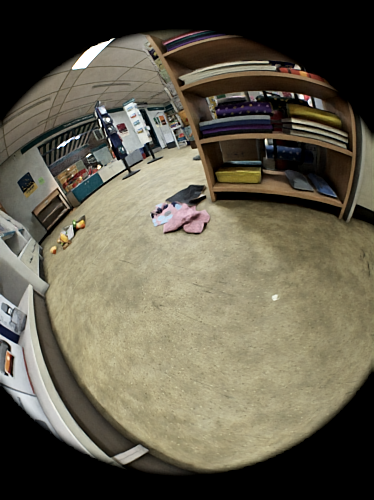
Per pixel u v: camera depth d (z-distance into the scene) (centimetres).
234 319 28.0
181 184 92.3
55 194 211.9
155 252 51.8
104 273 54.0
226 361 22.2
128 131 363.2
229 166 59.5
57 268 79.6
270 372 16.9
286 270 30.4
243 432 8.1
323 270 25.0
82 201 264.4
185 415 15.0
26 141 95.1
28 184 161.5
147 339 30.7
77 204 269.3
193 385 20.3
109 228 83.3
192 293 36.1
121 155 189.3
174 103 93.4
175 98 79.4
